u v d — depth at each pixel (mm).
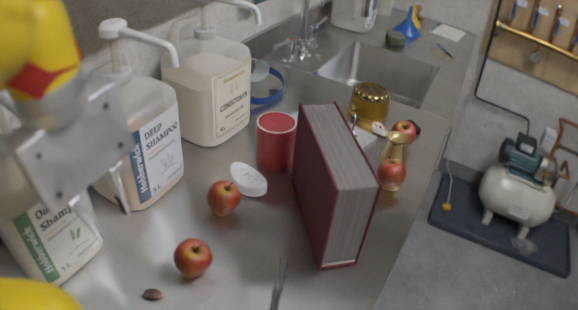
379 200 783
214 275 621
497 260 1777
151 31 819
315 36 1344
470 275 1706
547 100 1730
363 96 983
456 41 1604
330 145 612
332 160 583
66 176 353
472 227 1942
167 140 702
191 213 724
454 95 1177
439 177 2275
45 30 264
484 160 2121
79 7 620
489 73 1849
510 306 1552
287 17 1353
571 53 1466
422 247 1844
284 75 1181
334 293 608
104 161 391
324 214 591
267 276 627
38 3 255
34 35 217
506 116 1913
